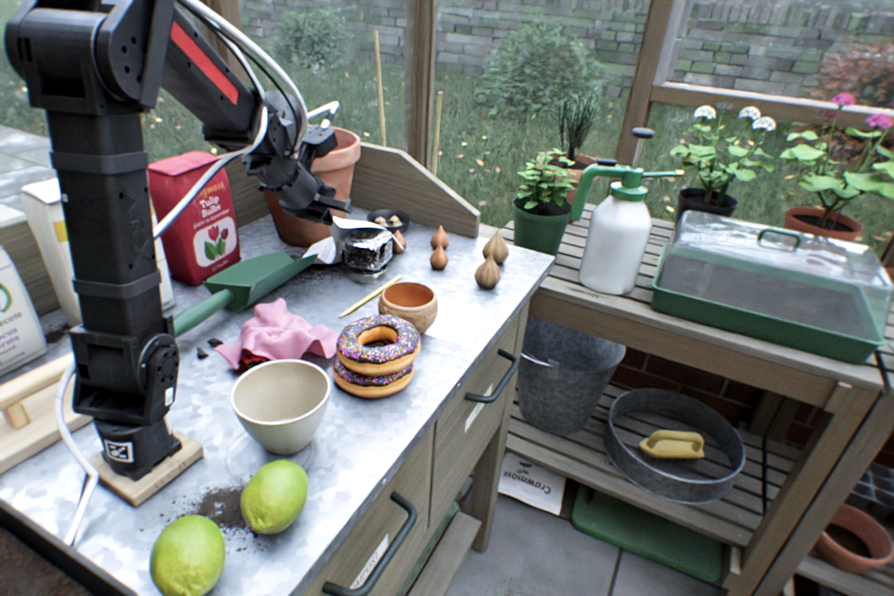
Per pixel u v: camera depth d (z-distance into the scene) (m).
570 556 1.449
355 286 0.882
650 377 1.668
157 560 0.413
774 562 1.117
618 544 1.471
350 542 0.613
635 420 1.527
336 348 0.653
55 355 0.690
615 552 1.467
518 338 1.079
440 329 0.788
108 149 0.412
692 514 1.264
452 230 1.080
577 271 1.144
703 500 1.285
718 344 0.963
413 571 1.192
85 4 0.438
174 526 0.432
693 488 1.260
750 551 1.140
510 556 1.440
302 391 0.605
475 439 1.005
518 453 1.405
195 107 0.565
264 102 0.618
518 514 1.554
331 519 0.508
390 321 0.682
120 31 0.386
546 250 1.145
